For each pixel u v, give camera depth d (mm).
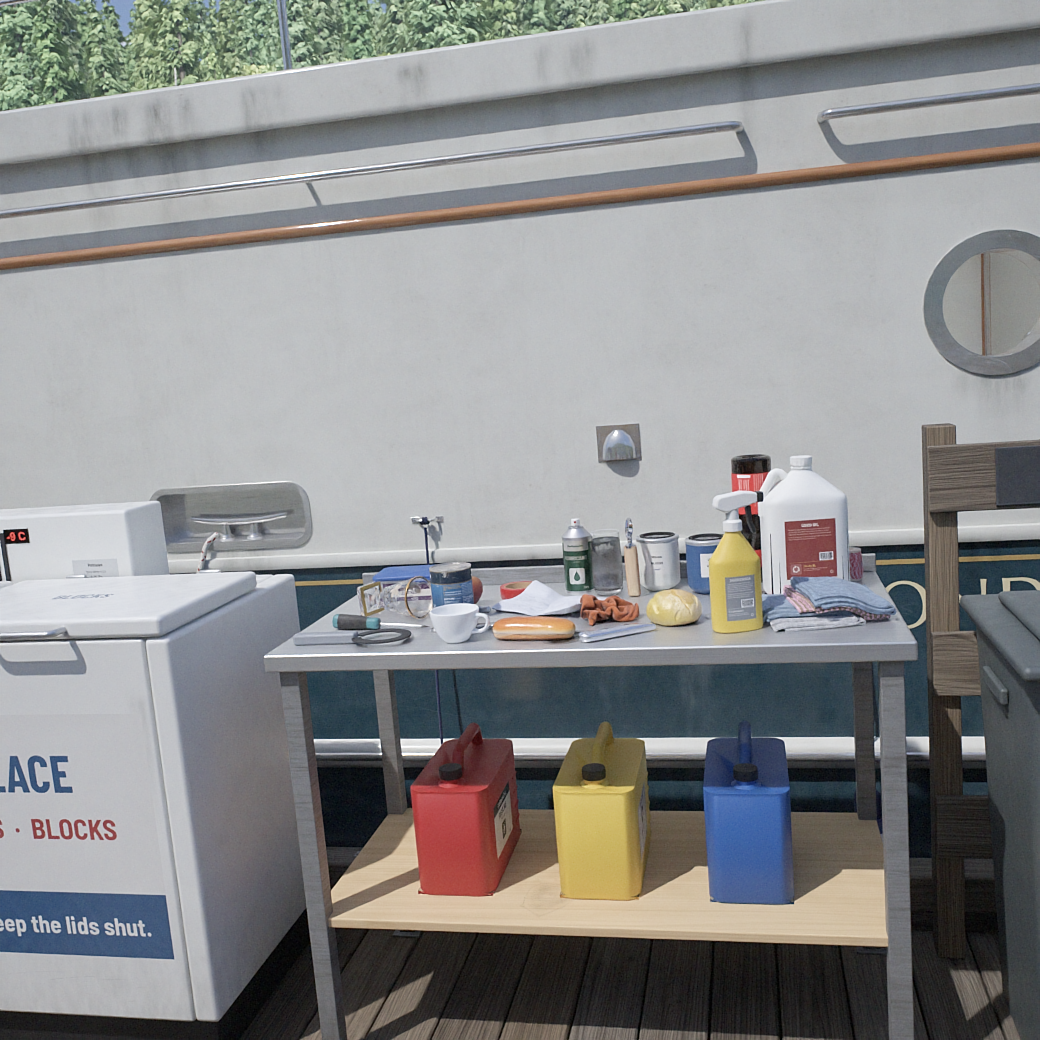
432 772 2264
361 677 3083
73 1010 2218
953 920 2366
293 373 2976
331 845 3191
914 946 2441
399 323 2892
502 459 2896
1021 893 1957
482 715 3027
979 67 2513
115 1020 2250
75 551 2532
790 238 2658
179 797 2085
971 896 2460
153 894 2133
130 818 2115
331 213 2881
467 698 3028
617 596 2163
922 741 2774
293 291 2937
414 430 2932
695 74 2641
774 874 2046
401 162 2761
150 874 2126
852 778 2845
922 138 2562
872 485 2714
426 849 2185
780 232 2660
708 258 2705
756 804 2031
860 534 2726
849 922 1977
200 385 3037
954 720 2296
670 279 2732
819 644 1830
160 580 2402
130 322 3049
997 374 2608
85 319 3075
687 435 2787
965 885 2459
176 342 3030
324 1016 2169
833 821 2394
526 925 2058
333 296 2917
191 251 2978
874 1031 2157
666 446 2802
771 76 2607
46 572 2557
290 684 2064
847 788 2852
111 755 2100
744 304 2705
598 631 1960
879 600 1953
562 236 2768
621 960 2479
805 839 2318
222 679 2232
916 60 2537
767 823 2033
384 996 2415
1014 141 2524
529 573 2501
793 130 2616
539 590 2330
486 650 1955
